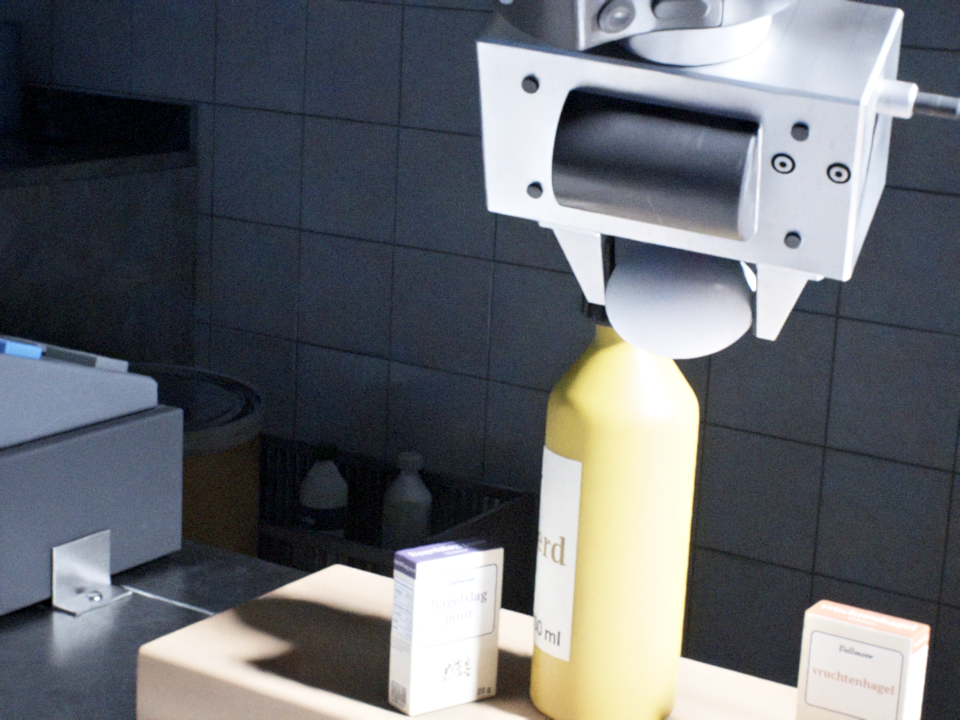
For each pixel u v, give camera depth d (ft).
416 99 10.344
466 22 10.093
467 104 10.174
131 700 3.453
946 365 8.974
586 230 2.237
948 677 9.226
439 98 10.263
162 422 4.079
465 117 10.194
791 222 2.046
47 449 3.798
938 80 8.770
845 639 2.570
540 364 10.194
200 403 8.707
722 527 9.761
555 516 2.705
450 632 2.772
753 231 2.063
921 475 9.132
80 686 3.502
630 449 2.635
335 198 10.749
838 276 2.071
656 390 2.649
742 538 9.709
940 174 8.839
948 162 8.809
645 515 2.662
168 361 11.314
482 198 10.220
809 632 2.597
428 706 2.776
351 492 10.686
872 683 2.559
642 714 2.736
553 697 2.753
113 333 10.871
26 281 10.225
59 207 10.343
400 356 10.685
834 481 9.382
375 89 10.480
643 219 2.048
